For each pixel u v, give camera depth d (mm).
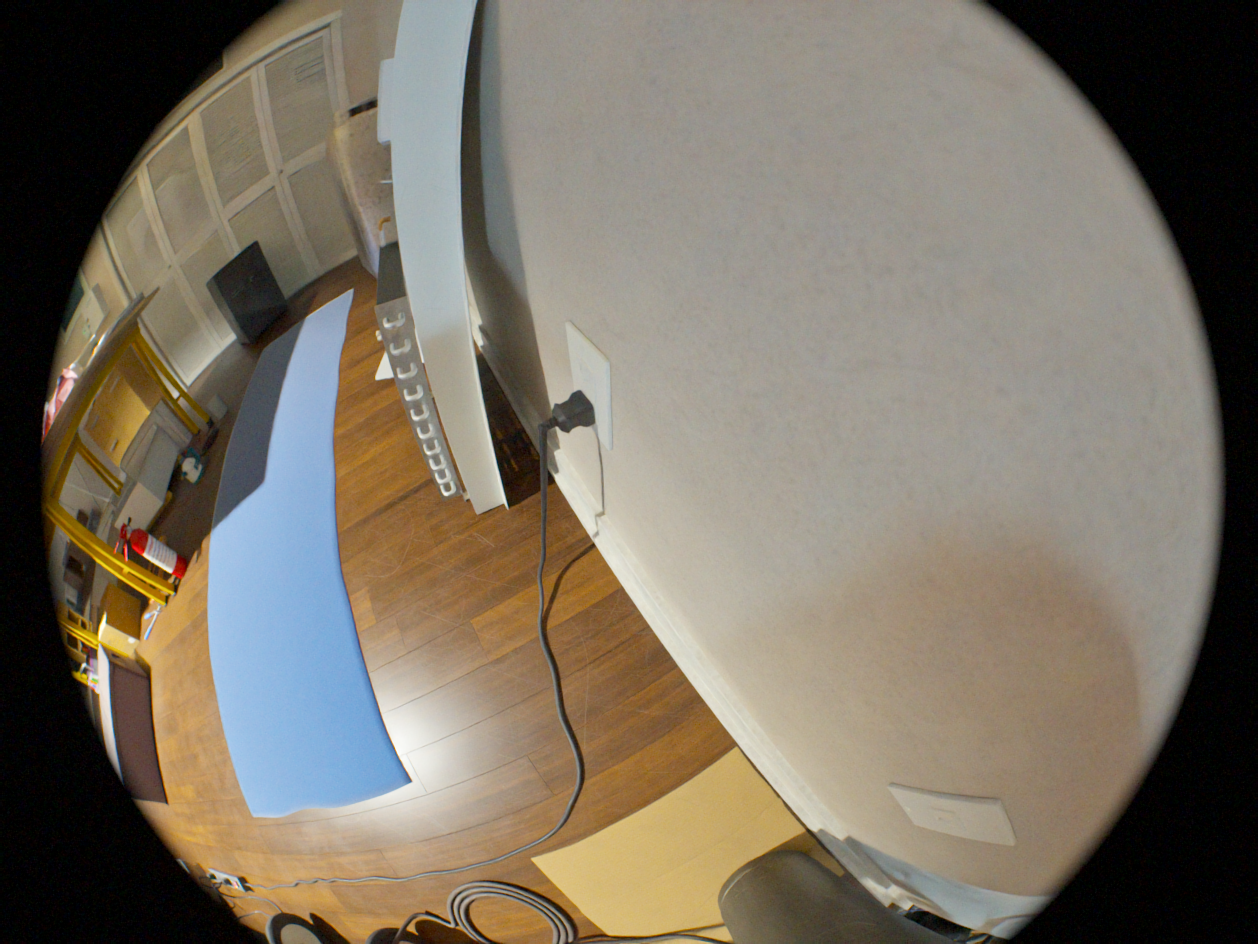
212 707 261
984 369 53
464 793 359
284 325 1188
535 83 117
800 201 73
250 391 880
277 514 592
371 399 804
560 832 340
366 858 220
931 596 93
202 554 482
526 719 445
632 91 84
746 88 55
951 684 89
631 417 268
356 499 635
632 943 195
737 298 119
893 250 59
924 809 102
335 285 1374
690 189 103
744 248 102
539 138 156
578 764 405
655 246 141
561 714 448
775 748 354
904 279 62
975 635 75
